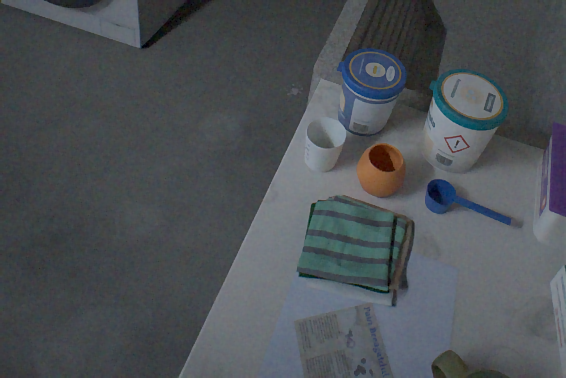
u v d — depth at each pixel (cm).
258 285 67.9
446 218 81.3
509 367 66.4
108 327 136.7
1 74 190.9
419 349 65.8
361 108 85.3
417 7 165.6
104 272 146.7
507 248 79.4
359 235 74.2
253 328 63.9
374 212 77.7
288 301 67.1
